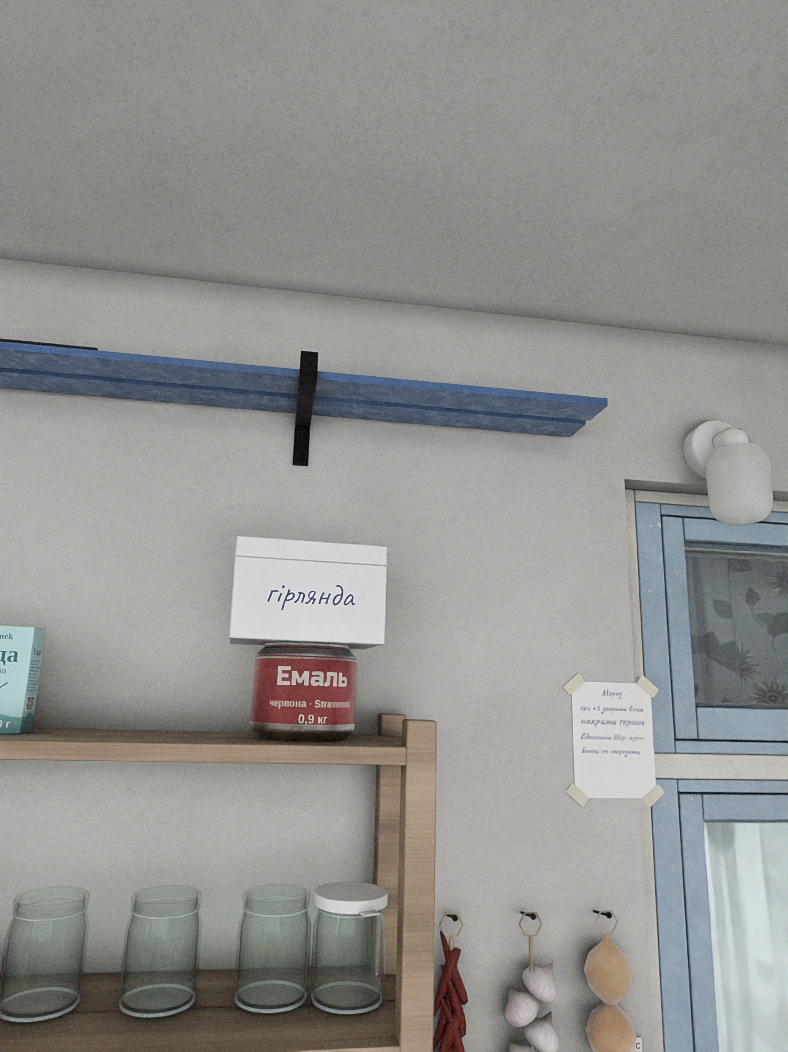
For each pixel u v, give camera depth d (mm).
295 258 1075
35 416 1053
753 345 1284
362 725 1028
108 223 1006
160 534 1043
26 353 926
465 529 1119
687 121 799
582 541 1146
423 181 905
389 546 1094
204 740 819
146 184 926
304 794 995
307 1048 729
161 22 698
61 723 966
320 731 841
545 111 791
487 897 1003
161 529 1045
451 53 723
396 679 1050
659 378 1237
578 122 805
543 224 981
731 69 732
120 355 939
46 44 726
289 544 876
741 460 1098
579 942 1009
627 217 962
